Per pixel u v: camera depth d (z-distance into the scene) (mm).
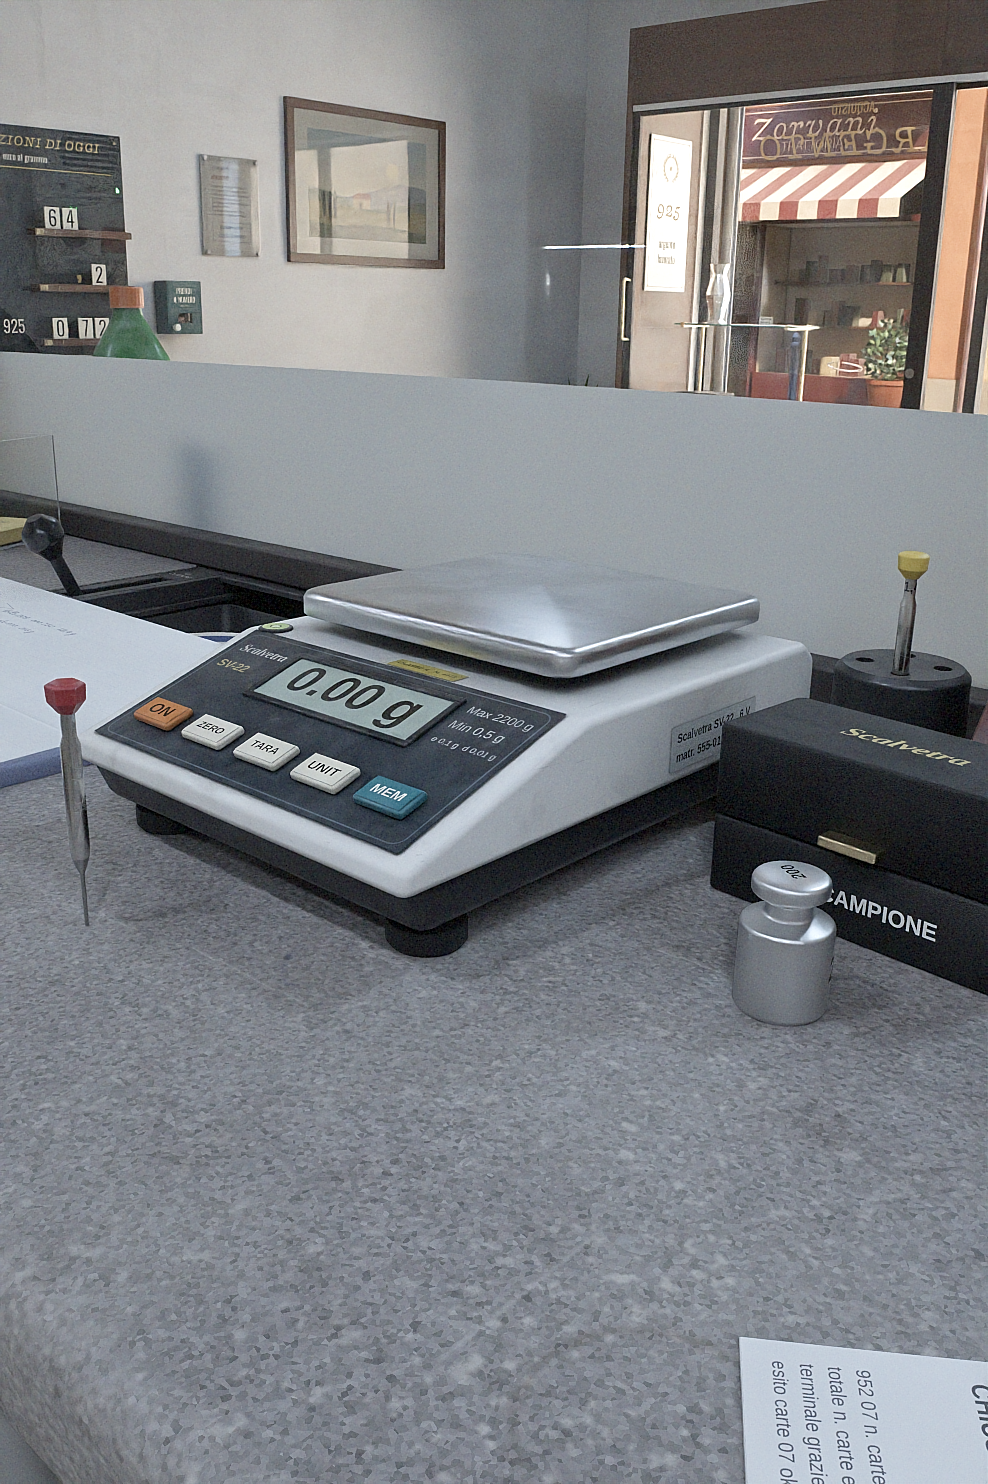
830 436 678
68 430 1180
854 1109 344
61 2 3948
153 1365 256
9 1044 367
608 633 482
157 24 4205
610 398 767
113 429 1130
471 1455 237
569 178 5874
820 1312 273
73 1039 370
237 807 439
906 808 409
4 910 448
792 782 439
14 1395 276
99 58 4084
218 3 4352
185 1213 300
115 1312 269
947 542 648
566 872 488
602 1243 293
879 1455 235
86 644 775
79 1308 270
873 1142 330
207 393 1028
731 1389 252
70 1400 256
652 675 494
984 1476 231
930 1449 237
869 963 423
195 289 4456
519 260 5751
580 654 461
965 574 646
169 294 4385
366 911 453
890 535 668
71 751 415
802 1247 292
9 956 416
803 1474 231
